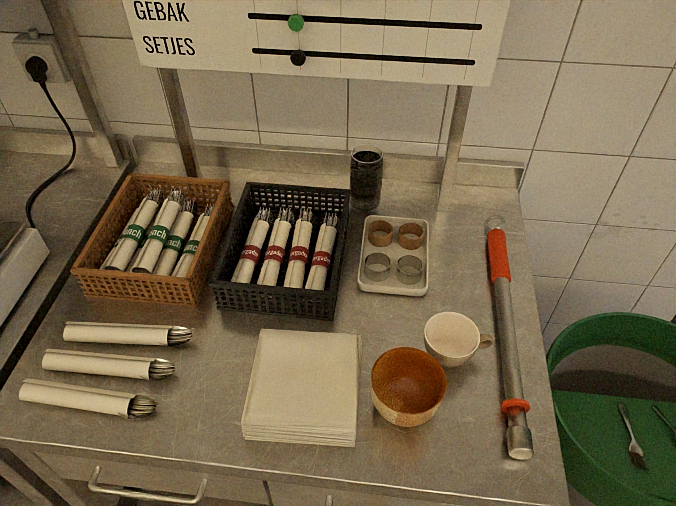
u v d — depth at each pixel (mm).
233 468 778
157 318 956
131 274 927
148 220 1053
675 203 1203
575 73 1013
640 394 1337
